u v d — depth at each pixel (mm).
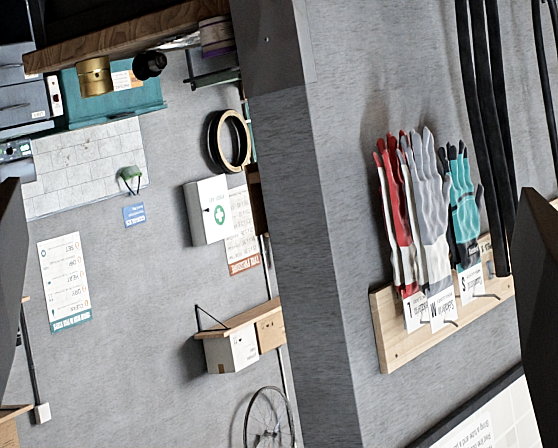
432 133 2412
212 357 7865
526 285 152
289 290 2169
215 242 8157
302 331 2166
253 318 7968
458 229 2290
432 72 2434
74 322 7067
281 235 2160
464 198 2323
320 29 2125
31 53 2568
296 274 2153
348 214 2146
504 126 2469
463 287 2318
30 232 6862
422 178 2139
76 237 7137
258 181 2276
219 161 8148
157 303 7651
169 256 7778
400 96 2325
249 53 2137
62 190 7081
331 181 2112
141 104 6805
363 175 2196
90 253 7222
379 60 2275
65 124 6359
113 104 6626
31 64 2574
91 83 2538
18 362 6712
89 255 7214
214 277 8117
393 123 2296
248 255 8422
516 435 2558
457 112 2504
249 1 2119
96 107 6520
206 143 8170
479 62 2420
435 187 2172
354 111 2190
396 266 2181
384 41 2295
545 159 2830
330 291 2112
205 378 7956
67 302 7036
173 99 7940
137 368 7457
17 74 6106
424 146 2152
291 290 2166
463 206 2312
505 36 2716
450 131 2473
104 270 7303
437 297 2173
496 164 2449
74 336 7063
